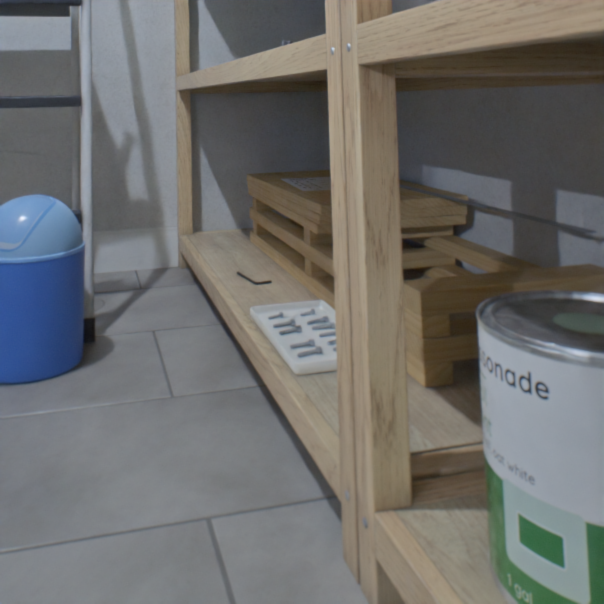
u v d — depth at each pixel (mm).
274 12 1939
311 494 754
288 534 685
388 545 548
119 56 1827
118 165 1804
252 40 1917
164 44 1858
